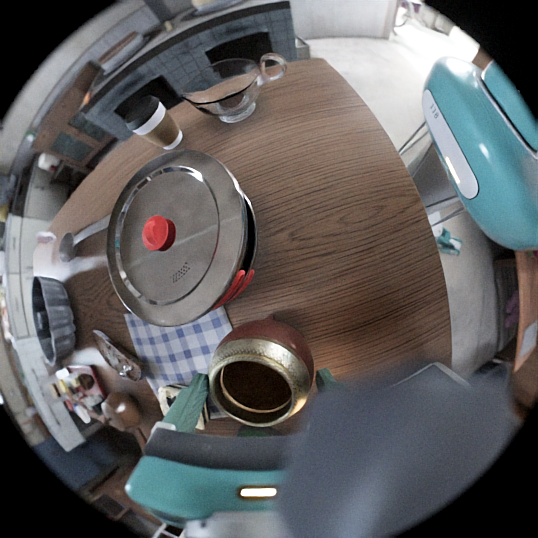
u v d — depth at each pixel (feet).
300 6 1.897
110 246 0.624
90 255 1.088
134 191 0.618
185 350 0.910
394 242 0.756
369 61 2.870
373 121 0.775
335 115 0.812
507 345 1.985
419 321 0.720
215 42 1.783
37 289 1.010
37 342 2.296
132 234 0.622
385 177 0.766
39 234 1.024
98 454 2.945
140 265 0.608
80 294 1.114
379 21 1.993
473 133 0.348
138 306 0.585
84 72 1.516
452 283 2.579
